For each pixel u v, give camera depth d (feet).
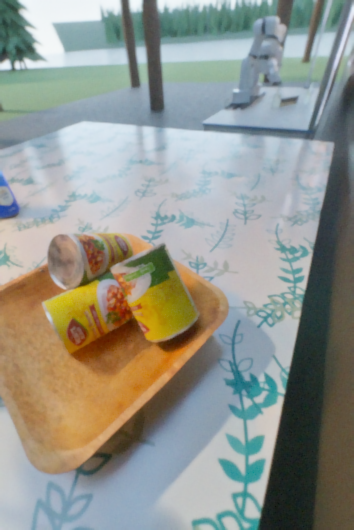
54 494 0.780
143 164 2.867
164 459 0.830
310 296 2.108
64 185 2.552
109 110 20.815
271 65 5.767
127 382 0.919
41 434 0.760
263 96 7.399
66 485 0.795
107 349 1.094
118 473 0.809
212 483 0.778
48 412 0.835
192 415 0.922
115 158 3.074
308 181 2.301
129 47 28.693
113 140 3.665
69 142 3.719
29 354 1.020
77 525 0.727
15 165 3.093
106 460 0.837
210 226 1.843
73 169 2.876
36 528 0.727
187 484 0.780
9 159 3.283
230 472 0.795
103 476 0.806
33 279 1.253
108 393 0.907
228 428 0.885
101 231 1.876
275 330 1.166
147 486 0.782
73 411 0.853
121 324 1.107
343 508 0.684
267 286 1.373
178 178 2.519
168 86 29.870
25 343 1.061
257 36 5.874
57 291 1.286
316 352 1.411
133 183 2.491
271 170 2.535
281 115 5.569
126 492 0.774
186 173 2.602
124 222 1.953
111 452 0.852
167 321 0.910
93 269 1.061
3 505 0.768
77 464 0.685
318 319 1.601
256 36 5.893
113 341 1.124
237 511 0.729
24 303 1.205
